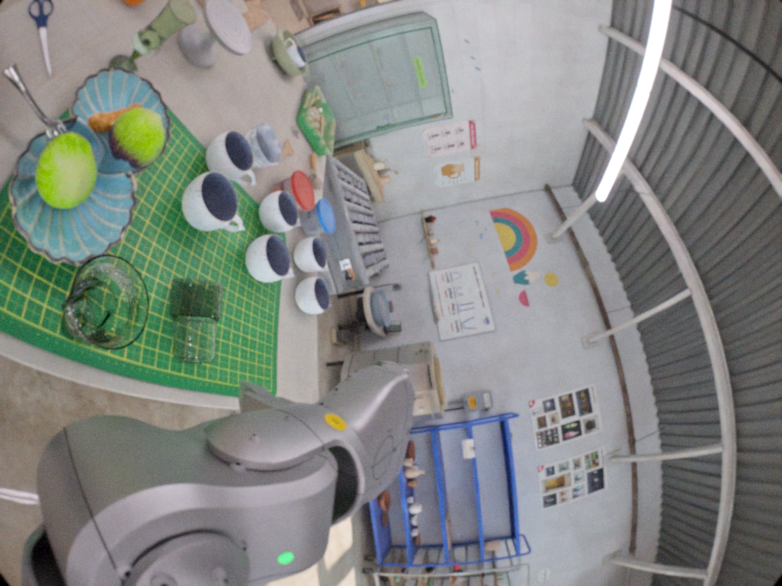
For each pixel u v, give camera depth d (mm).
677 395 1757
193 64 349
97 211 193
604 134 2348
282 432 74
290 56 722
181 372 314
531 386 2791
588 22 1323
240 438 63
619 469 2000
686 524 911
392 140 2922
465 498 2446
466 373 3070
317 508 60
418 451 2828
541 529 2003
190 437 62
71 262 145
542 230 3527
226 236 473
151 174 292
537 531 2006
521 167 3383
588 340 2768
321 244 779
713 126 794
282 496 53
